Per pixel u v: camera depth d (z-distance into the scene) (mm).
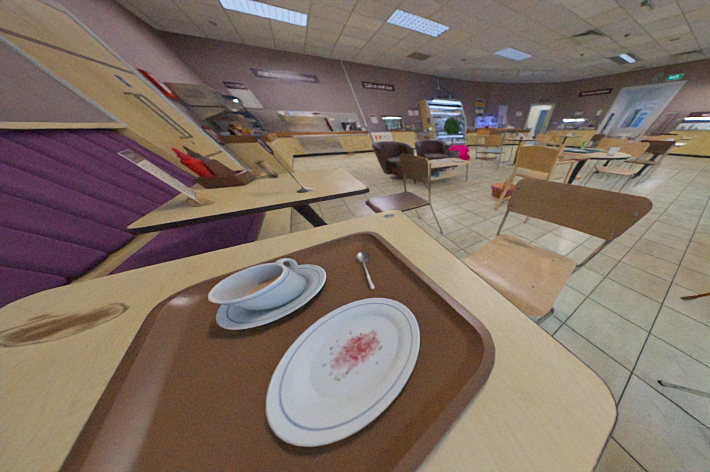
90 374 190
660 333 808
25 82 957
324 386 175
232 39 3664
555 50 4202
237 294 238
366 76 5314
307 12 2795
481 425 158
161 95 2041
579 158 1357
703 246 1394
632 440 533
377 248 380
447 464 139
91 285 296
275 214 1407
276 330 228
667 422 565
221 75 3977
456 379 180
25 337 223
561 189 589
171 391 175
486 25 3155
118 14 2376
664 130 5881
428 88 6448
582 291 1014
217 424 156
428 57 4617
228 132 2796
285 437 140
